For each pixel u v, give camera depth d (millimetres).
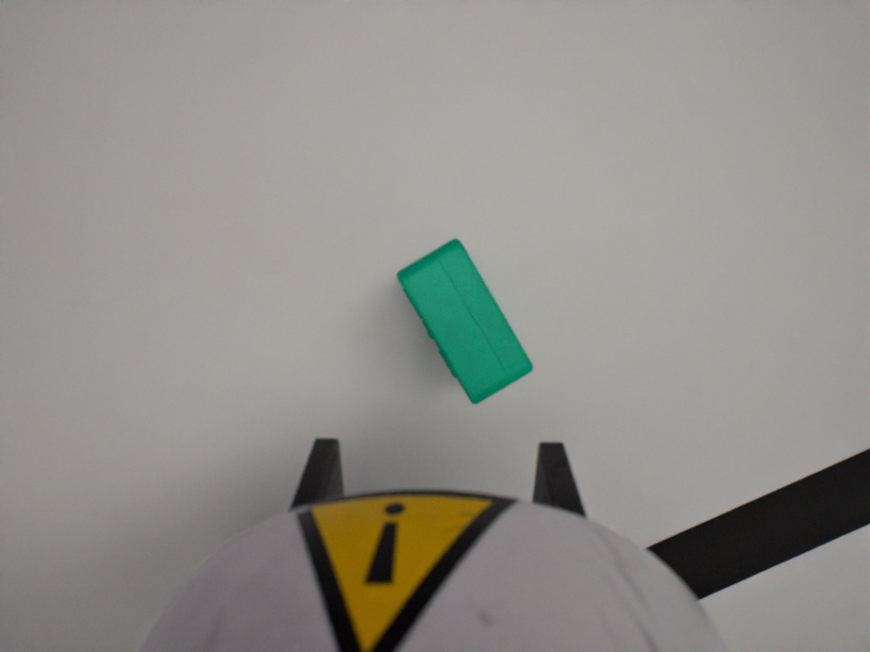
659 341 183
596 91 177
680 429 185
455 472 183
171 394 178
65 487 178
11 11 169
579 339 182
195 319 176
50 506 178
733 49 178
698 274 182
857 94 180
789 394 185
